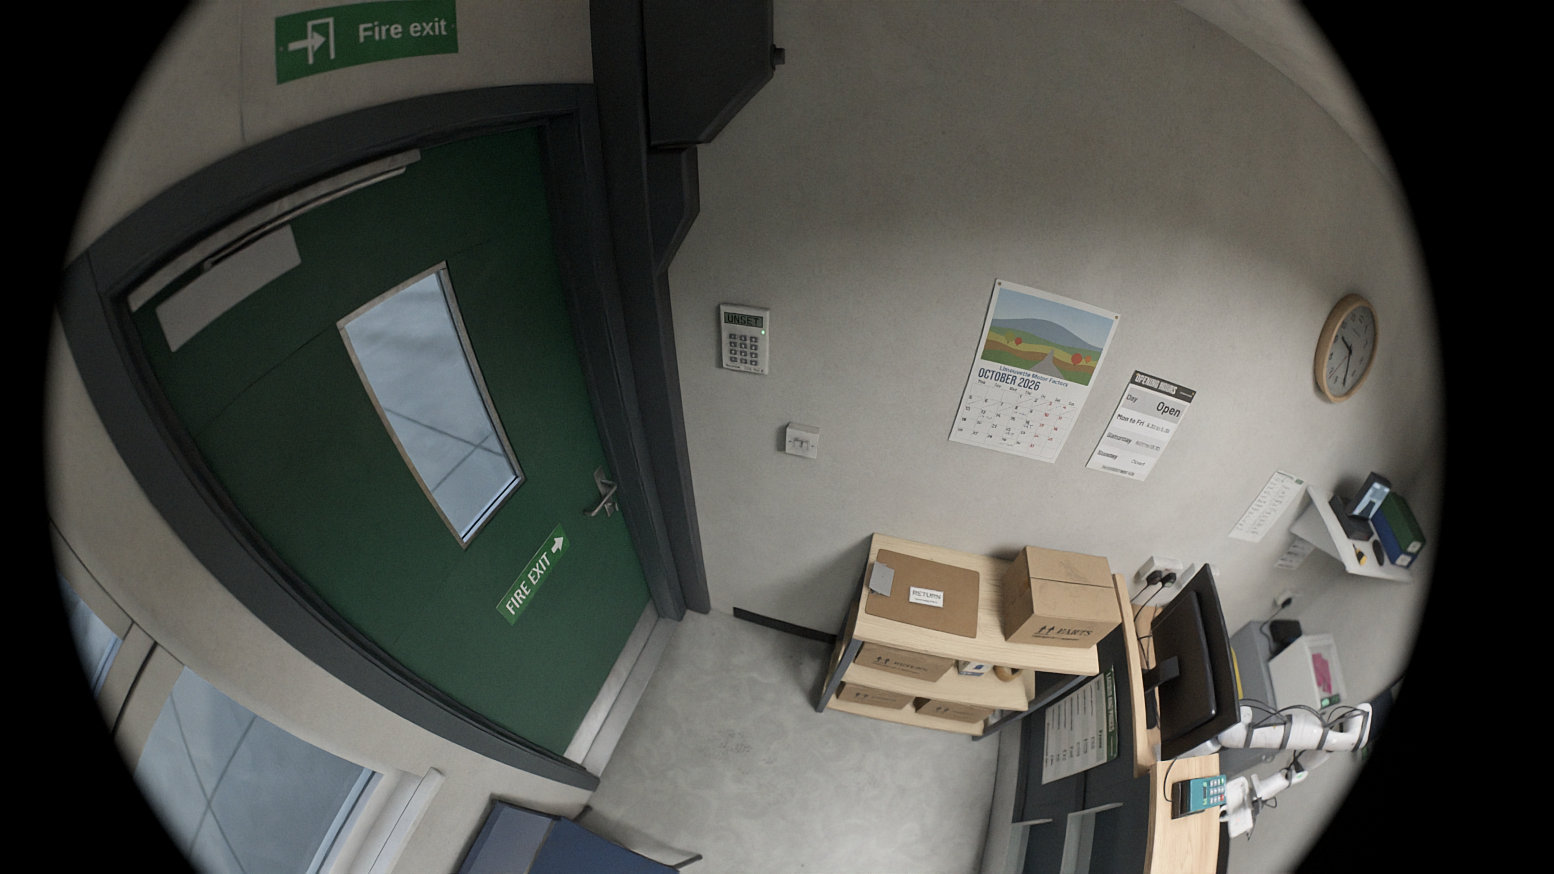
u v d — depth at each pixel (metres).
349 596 0.506
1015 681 1.172
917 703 1.468
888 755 1.407
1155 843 0.320
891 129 0.636
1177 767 0.435
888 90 0.590
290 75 0.180
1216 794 0.308
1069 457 0.893
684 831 1.185
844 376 1.001
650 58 0.627
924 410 0.977
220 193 0.164
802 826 1.199
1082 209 0.578
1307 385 0.440
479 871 0.546
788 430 1.118
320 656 0.366
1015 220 0.650
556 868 0.753
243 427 0.314
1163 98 0.363
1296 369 0.449
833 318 0.920
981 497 1.068
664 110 0.694
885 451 1.091
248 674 0.244
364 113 0.300
